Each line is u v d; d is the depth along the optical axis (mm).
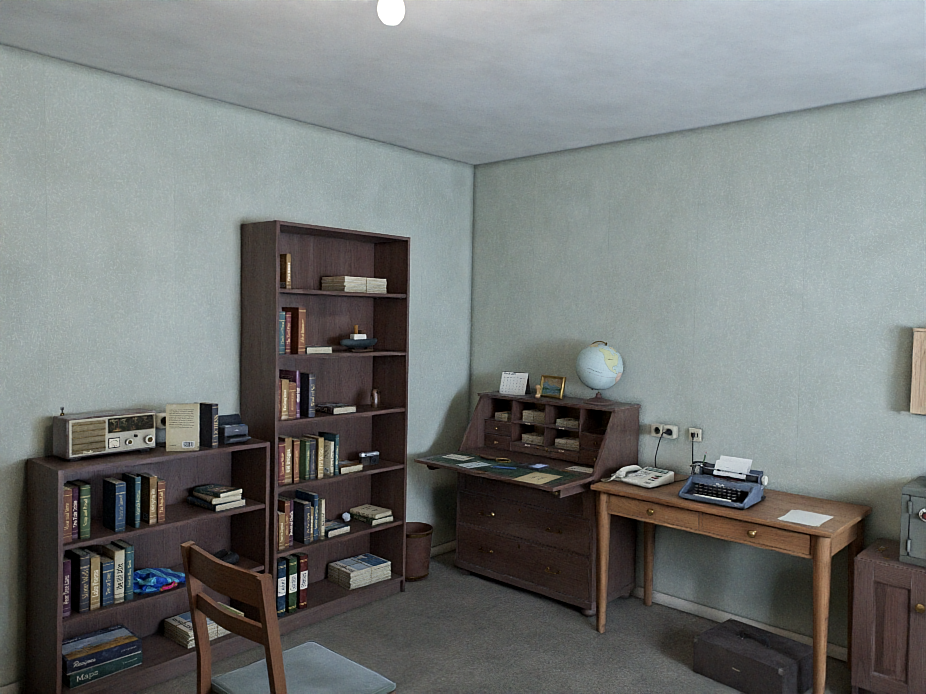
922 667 2884
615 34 2616
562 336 4450
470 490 4363
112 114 3177
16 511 2973
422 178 4553
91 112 3115
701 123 3773
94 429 2971
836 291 3433
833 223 3437
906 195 3244
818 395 3494
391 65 2976
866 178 3345
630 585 4092
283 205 3820
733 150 3739
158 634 3369
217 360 3582
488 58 2874
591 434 4041
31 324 2980
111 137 3177
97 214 3147
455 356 4846
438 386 4739
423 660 3336
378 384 4244
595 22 2513
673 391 3978
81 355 3123
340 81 3194
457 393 4877
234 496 3365
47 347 3026
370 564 4063
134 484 3023
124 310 3245
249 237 3585
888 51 2765
